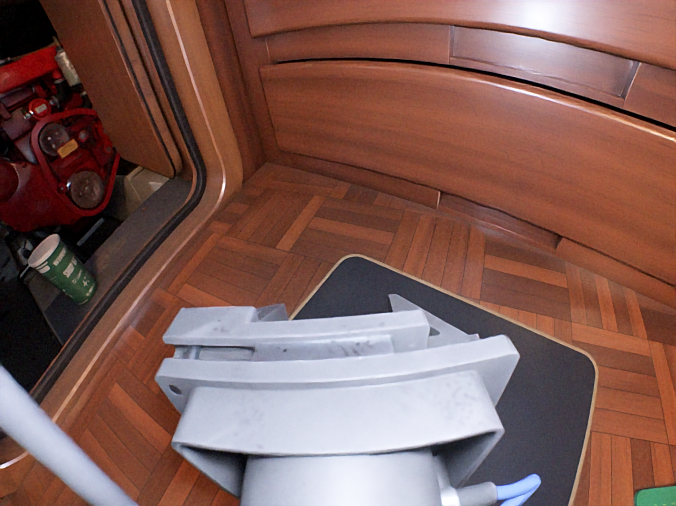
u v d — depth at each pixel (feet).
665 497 0.349
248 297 1.068
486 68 0.715
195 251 1.289
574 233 0.823
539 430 0.585
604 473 0.450
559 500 0.440
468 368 0.212
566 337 0.763
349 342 0.259
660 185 0.510
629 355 0.648
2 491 0.457
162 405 0.777
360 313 0.958
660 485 0.376
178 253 1.251
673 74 0.371
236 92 1.354
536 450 0.550
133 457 0.640
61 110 2.631
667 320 0.679
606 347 0.695
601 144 0.580
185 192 2.987
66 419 0.711
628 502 0.381
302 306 1.004
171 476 0.608
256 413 0.197
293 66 1.067
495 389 0.232
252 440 0.174
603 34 0.401
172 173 1.655
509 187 0.901
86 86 1.699
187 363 0.231
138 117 1.395
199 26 0.931
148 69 1.140
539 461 0.527
